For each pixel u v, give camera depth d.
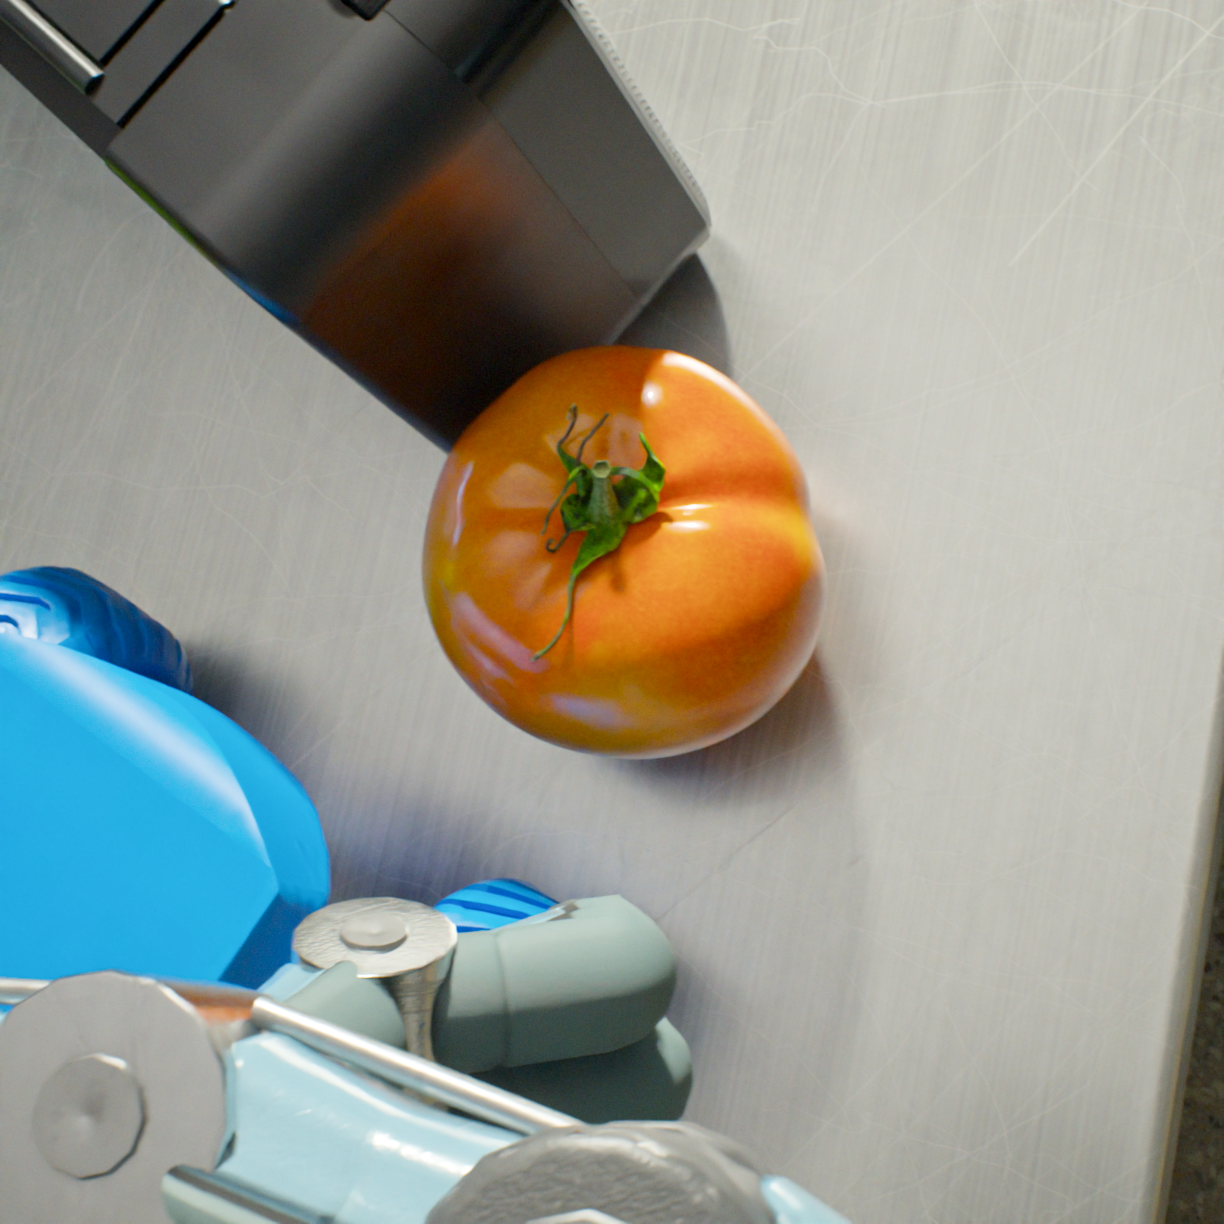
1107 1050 0.351
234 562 0.437
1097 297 0.388
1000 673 0.375
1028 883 0.363
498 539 0.346
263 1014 0.129
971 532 0.384
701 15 0.434
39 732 0.323
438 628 0.358
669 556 0.341
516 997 0.184
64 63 0.332
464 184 0.332
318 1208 0.118
